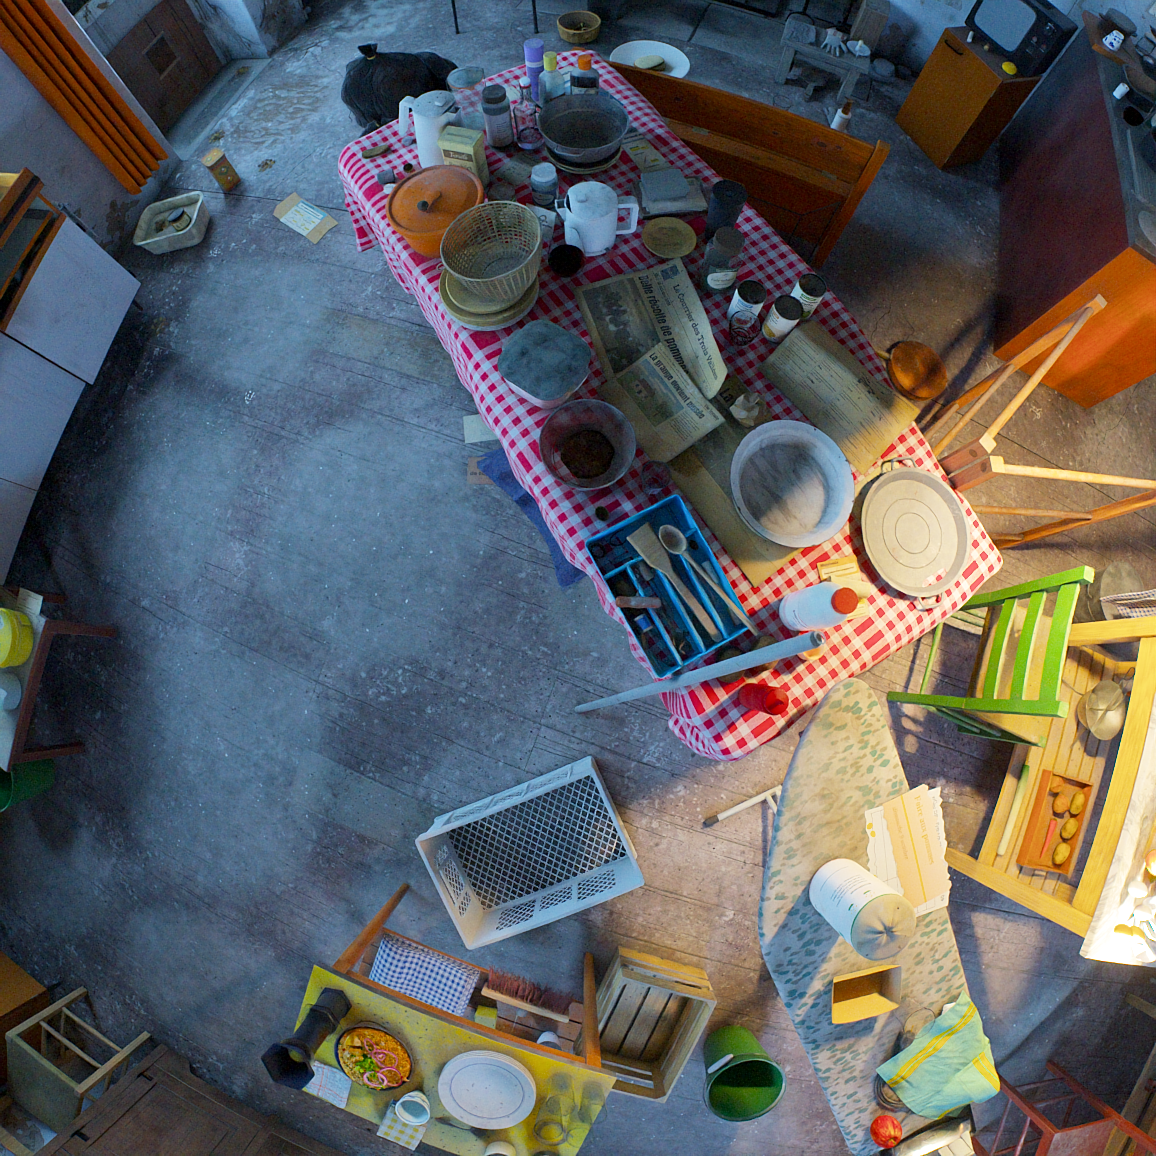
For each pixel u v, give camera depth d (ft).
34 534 6.627
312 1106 5.486
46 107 4.878
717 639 3.844
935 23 6.818
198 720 6.270
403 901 5.976
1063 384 6.724
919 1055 3.120
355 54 7.962
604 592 4.002
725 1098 5.067
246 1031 5.650
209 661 6.376
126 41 5.940
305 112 7.718
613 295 4.300
